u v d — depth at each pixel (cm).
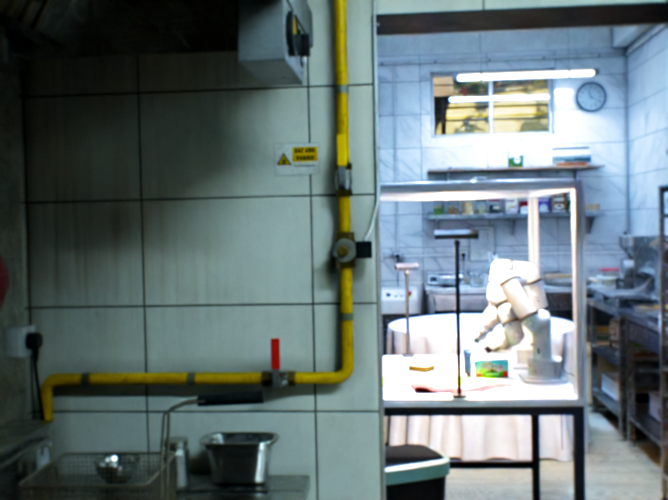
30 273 195.1
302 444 190.5
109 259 193.3
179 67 190.5
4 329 181.6
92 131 192.8
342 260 180.9
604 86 725.5
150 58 191.1
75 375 190.3
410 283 745.6
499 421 486.8
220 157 190.3
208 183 190.7
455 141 738.4
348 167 183.0
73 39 186.1
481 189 315.0
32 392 196.7
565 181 312.6
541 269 734.9
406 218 744.2
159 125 191.3
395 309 687.5
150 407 193.4
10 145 186.0
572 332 507.7
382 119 743.6
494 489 441.0
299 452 190.6
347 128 183.2
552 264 734.0
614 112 725.4
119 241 193.0
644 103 673.4
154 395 193.3
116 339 193.7
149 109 191.4
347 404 189.3
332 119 187.7
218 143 190.2
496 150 715.7
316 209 188.7
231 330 191.2
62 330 194.8
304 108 188.2
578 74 678.2
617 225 727.9
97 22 185.5
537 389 332.3
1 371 179.9
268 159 189.3
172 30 184.0
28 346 183.3
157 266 192.3
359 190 187.6
